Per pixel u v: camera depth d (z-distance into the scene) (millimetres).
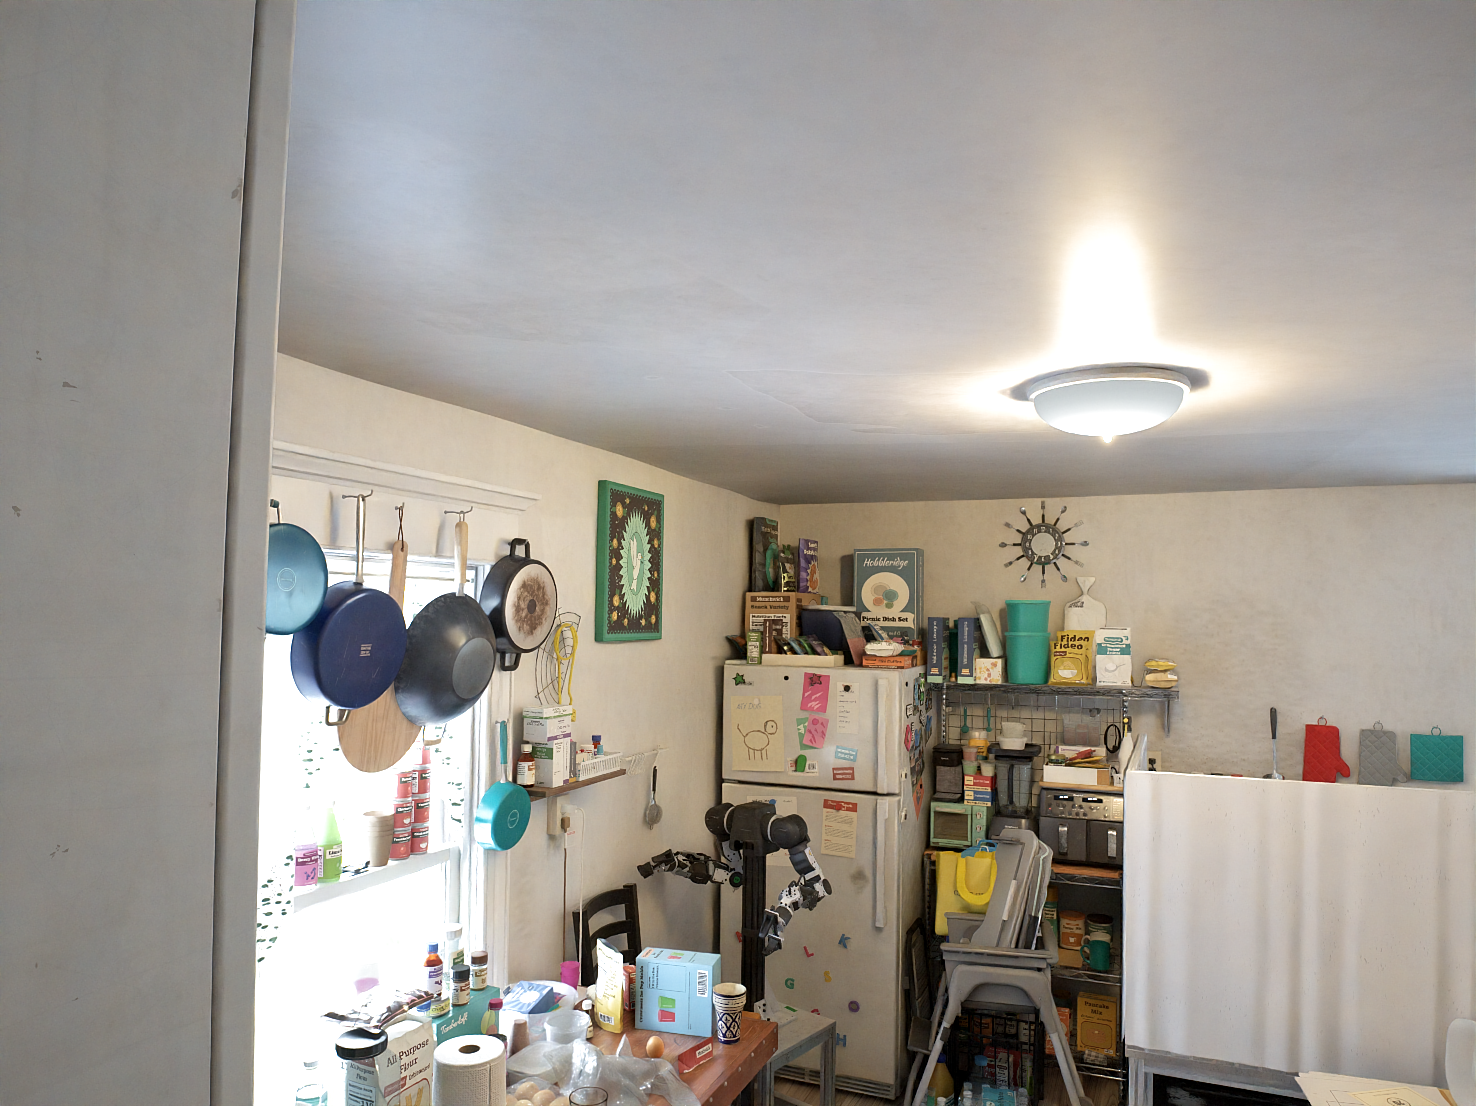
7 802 270
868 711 3805
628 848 3410
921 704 4113
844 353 1959
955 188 1197
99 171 296
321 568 1985
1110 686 3921
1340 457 3161
